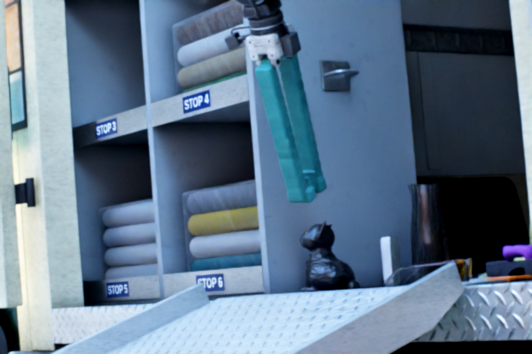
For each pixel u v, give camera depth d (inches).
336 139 108.48
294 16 107.36
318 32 108.58
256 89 104.51
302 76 107.19
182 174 118.78
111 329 93.84
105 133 124.59
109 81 133.90
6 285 123.07
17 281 123.96
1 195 123.73
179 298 97.27
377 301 80.68
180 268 117.66
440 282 75.36
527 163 68.16
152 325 95.75
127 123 121.08
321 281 99.81
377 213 110.12
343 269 100.19
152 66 118.15
